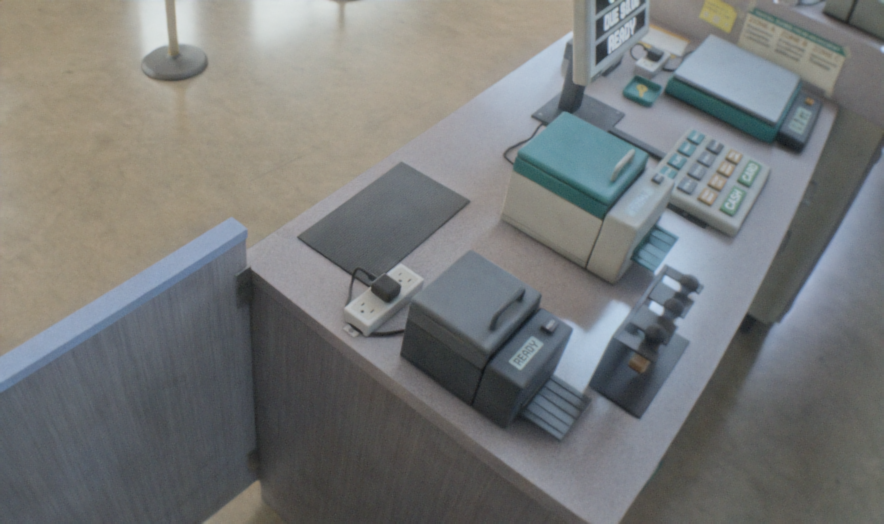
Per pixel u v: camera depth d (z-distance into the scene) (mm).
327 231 1308
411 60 3532
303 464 1466
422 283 1184
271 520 1735
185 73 3375
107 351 1066
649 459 927
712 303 1156
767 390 1978
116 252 2497
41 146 2969
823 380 1982
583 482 907
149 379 1178
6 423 973
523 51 3626
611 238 1156
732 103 1560
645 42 1882
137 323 1088
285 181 2809
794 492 1684
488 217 1342
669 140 1538
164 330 1146
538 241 1290
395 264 1244
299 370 1278
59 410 1046
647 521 1678
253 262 1252
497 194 1394
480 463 986
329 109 3193
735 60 1708
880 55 1531
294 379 1309
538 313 1012
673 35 1928
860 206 2660
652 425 972
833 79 1657
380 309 1131
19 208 2665
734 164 1420
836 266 2388
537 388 984
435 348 1014
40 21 3852
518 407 961
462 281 1032
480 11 3969
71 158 2908
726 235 1291
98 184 2783
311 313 1163
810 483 1698
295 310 1190
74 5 3999
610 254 1171
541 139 1262
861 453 1747
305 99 3254
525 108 1630
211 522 1727
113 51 3586
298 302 1181
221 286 1204
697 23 1914
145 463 1295
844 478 1691
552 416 964
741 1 1784
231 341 1308
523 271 1232
